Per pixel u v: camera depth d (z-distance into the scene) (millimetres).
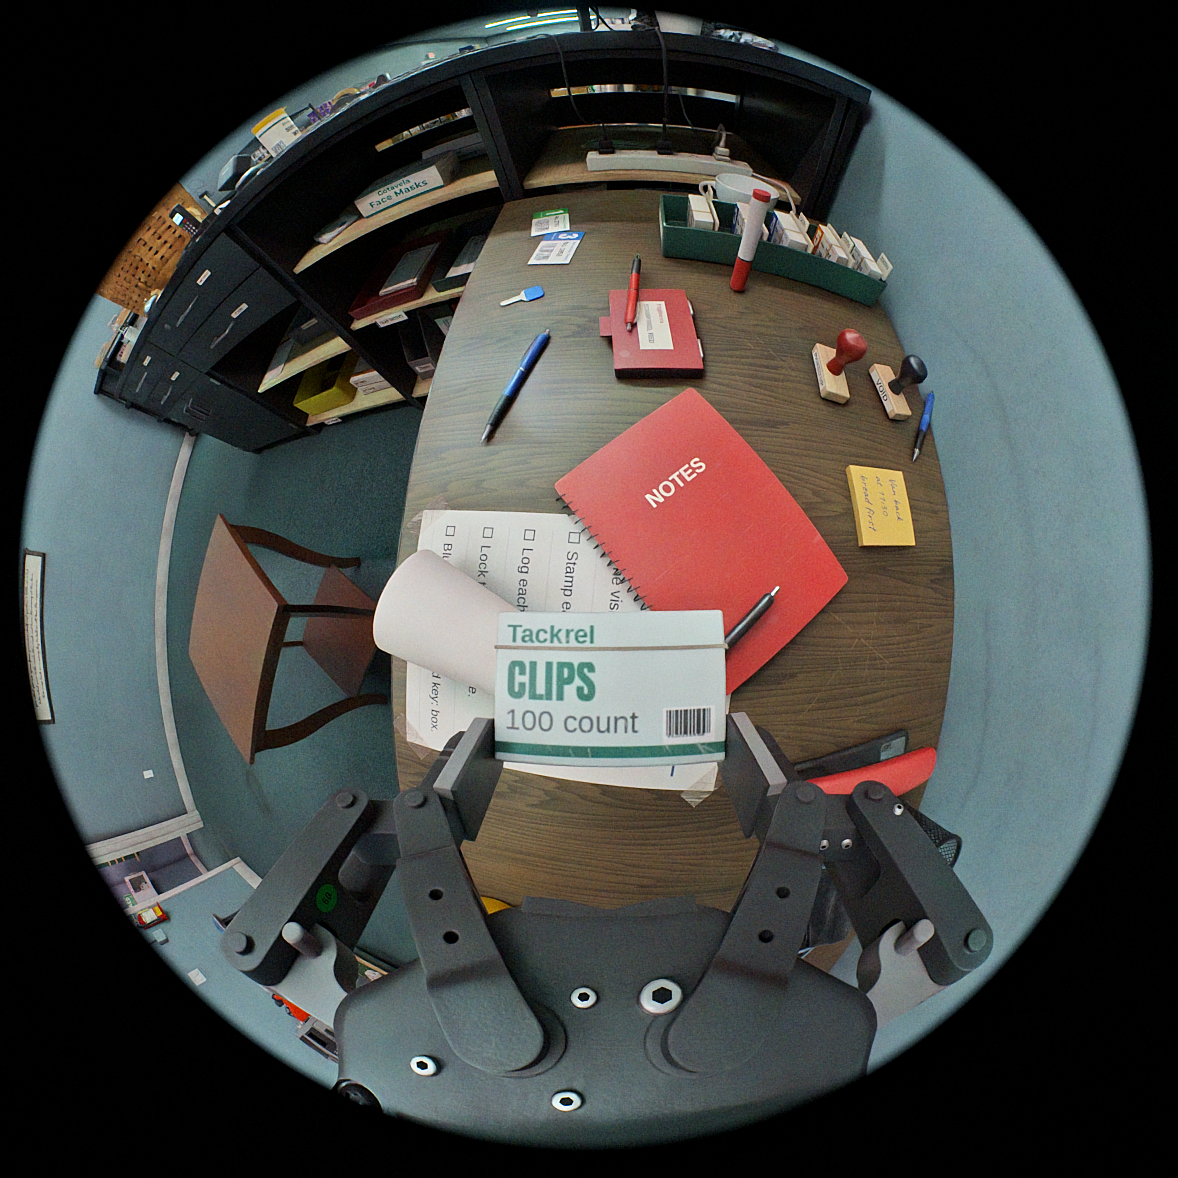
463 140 293
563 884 245
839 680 234
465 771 78
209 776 1244
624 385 279
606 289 293
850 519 244
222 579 507
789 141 185
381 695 1053
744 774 79
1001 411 132
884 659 229
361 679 917
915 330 224
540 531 275
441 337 979
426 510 290
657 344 261
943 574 224
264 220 220
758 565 240
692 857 234
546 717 102
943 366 199
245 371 721
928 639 222
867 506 235
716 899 225
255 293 372
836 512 247
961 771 171
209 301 297
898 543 228
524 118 231
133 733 843
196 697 1293
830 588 231
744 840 230
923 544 230
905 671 224
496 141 226
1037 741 82
